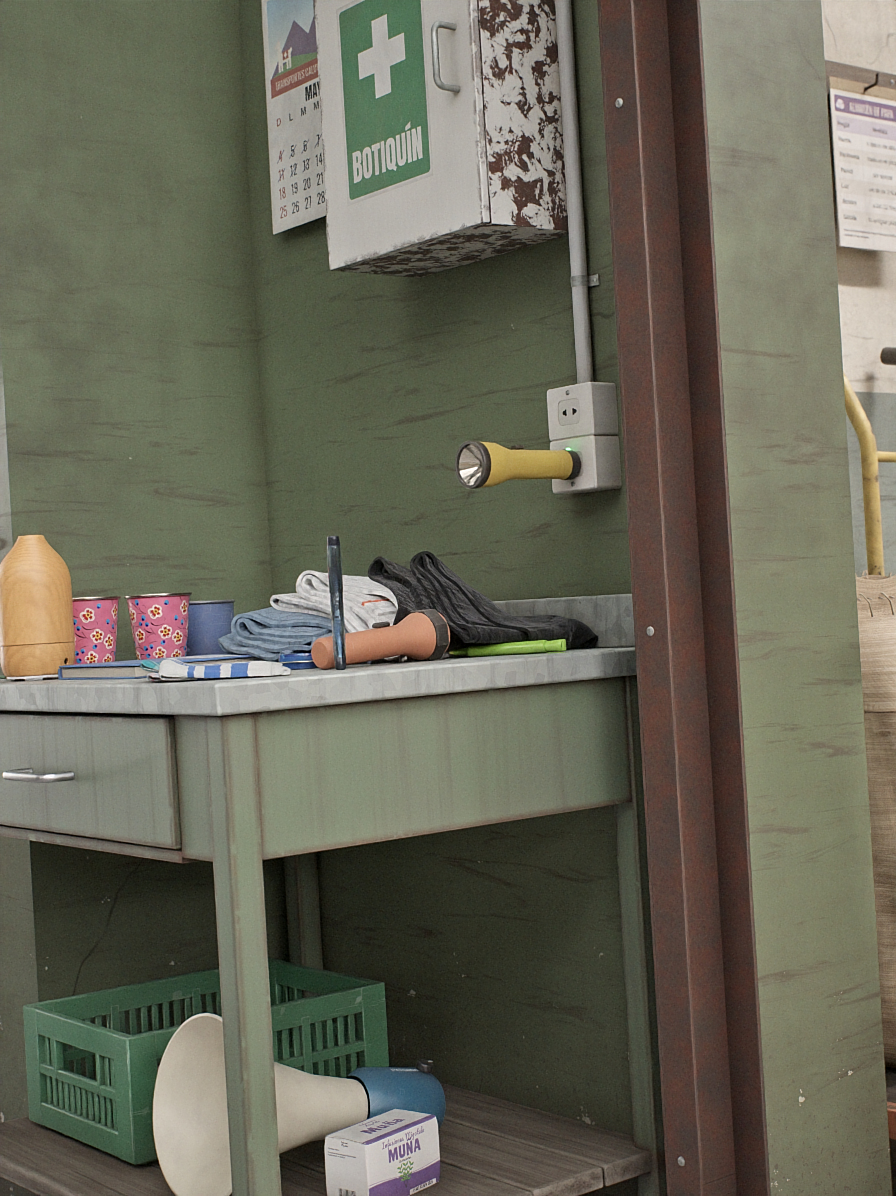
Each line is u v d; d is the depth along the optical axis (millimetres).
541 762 1925
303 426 2551
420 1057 2398
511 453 1984
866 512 3100
